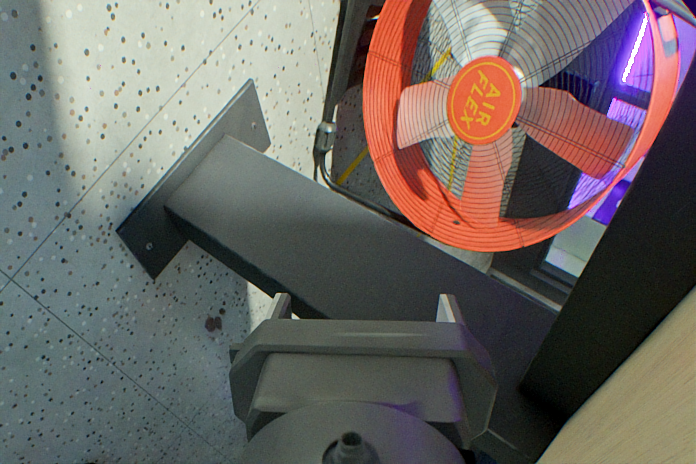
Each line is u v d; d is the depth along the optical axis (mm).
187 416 1719
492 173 1194
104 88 867
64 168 897
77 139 884
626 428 275
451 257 848
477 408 209
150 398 1499
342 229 933
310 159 1417
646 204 375
